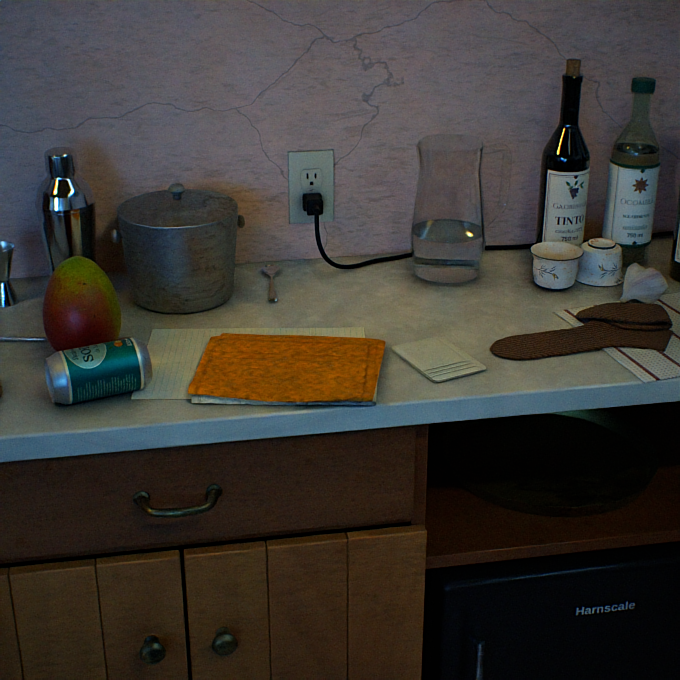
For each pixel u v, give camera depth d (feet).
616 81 6.044
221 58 5.635
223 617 5.002
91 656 4.964
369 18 5.681
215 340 5.088
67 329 4.835
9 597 4.769
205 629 5.012
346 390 4.654
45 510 4.628
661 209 6.401
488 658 5.388
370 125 5.907
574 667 5.507
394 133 5.948
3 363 5.000
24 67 5.489
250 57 5.657
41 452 4.474
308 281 5.847
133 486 4.654
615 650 5.509
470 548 5.209
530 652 5.419
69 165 5.360
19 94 5.536
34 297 5.666
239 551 4.876
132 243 5.363
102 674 5.014
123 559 4.819
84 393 4.583
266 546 4.919
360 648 5.208
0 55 5.447
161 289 5.406
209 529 4.803
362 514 4.907
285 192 5.976
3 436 4.427
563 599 5.320
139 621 4.933
